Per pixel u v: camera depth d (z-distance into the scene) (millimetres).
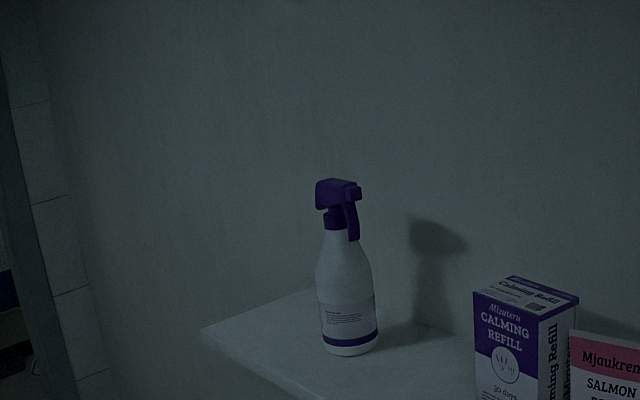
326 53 978
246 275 1378
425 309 996
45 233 2134
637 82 632
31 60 1964
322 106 1026
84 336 2299
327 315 921
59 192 2129
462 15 770
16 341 4723
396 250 1004
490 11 738
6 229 2069
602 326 764
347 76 961
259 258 1316
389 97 911
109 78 1616
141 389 2171
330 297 907
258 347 993
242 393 1573
